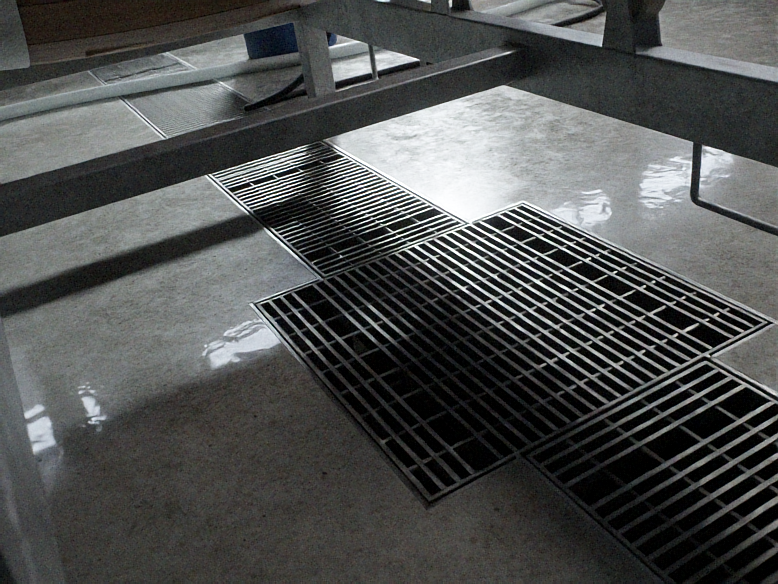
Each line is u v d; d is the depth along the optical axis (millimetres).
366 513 733
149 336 1058
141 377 975
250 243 1271
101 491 804
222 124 882
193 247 1285
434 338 988
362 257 1186
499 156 1465
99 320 1113
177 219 1394
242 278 1170
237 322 1061
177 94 2152
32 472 459
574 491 742
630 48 853
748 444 767
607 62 892
